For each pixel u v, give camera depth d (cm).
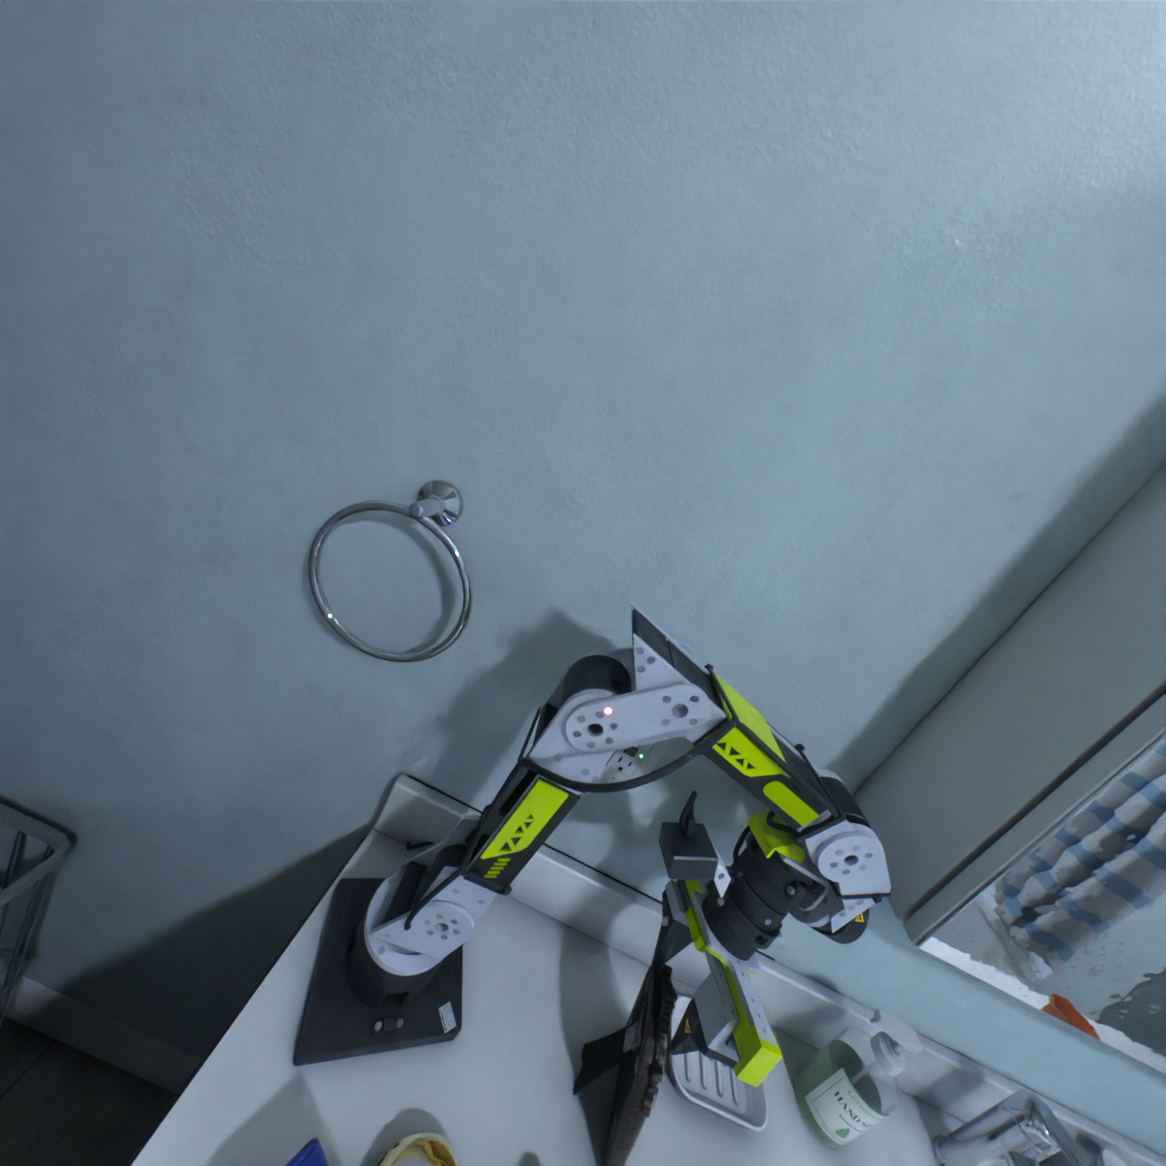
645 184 35.0
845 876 36.3
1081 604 37.0
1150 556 34.1
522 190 36.0
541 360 39.6
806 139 33.1
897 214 33.8
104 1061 80.8
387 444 43.3
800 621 44.0
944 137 32.2
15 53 37.0
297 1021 39.3
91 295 42.1
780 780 33.2
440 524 44.2
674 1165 42.9
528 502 43.5
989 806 35.8
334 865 61.4
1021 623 40.9
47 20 36.1
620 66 33.0
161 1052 78.9
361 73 34.9
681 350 38.1
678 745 49.7
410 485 44.2
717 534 42.4
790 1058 56.4
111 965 74.2
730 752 32.3
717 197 34.7
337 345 41.1
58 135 38.4
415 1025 41.6
